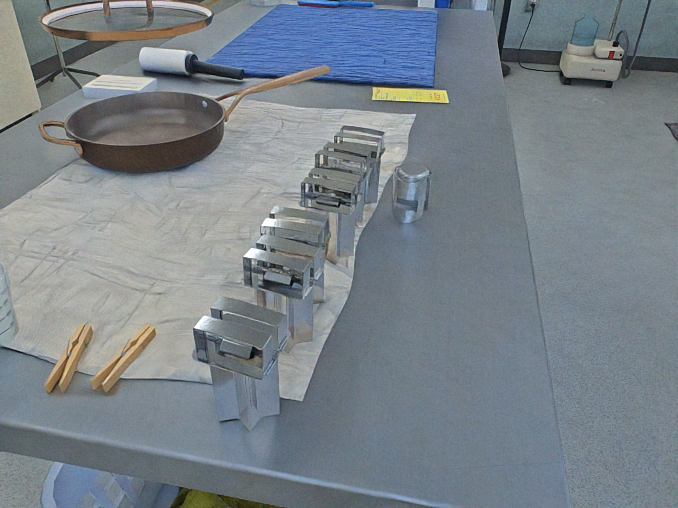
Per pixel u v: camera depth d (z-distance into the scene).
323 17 1.607
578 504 1.326
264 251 0.458
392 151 0.844
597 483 1.373
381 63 1.226
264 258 0.449
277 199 0.718
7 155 0.820
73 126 0.811
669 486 1.368
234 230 0.655
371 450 0.408
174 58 1.120
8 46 2.902
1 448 0.445
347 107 1.005
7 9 2.866
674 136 3.201
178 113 0.916
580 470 1.402
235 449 0.408
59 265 0.593
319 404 0.443
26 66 3.043
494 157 0.834
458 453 0.407
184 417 0.431
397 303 0.548
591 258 2.181
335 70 1.174
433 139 0.888
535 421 0.432
